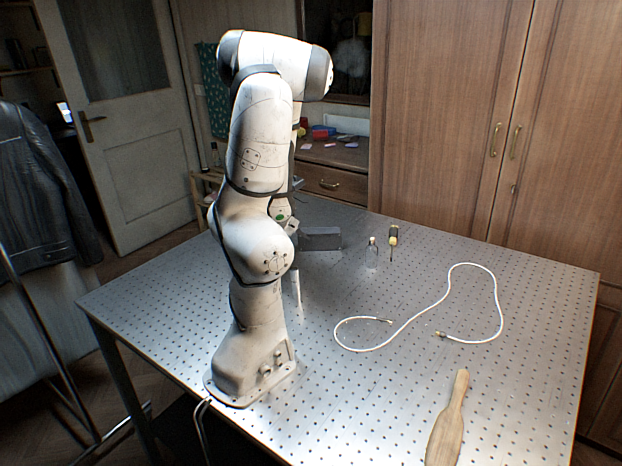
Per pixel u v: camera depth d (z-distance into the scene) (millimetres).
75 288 1519
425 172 1460
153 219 3120
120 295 1159
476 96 1245
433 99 1330
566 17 1033
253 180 679
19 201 1191
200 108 3070
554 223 1266
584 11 1007
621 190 1121
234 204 745
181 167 3234
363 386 845
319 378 868
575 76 1074
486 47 1172
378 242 1363
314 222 1512
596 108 1076
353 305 1078
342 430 758
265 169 677
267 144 660
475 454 708
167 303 1117
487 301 1070
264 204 783
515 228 1348
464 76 1242
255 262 666
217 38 2656
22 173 1173
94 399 1870
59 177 1230
